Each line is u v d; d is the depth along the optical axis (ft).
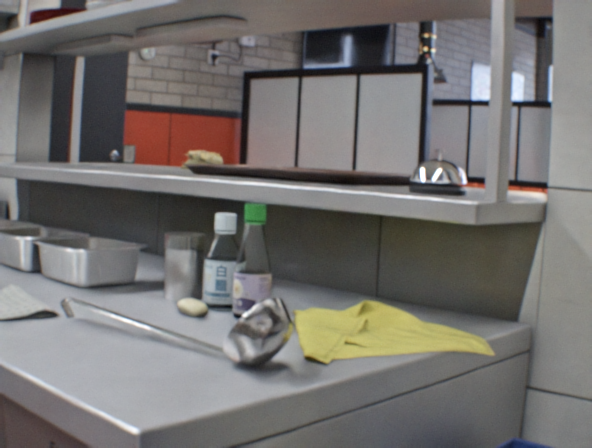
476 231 4.001
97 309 3.241
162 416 2.190
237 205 5.149
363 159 14.682
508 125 3.388
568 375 3.679
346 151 14.943
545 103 18.938
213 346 2.910
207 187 4.345
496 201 3.387
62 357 2.726
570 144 3.631
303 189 3.881
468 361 3.319
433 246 4.178
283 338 2.756
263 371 2.741
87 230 6.351
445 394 3.209
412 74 13.875
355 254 4.526
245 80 16.544
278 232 4.917
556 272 3.712
